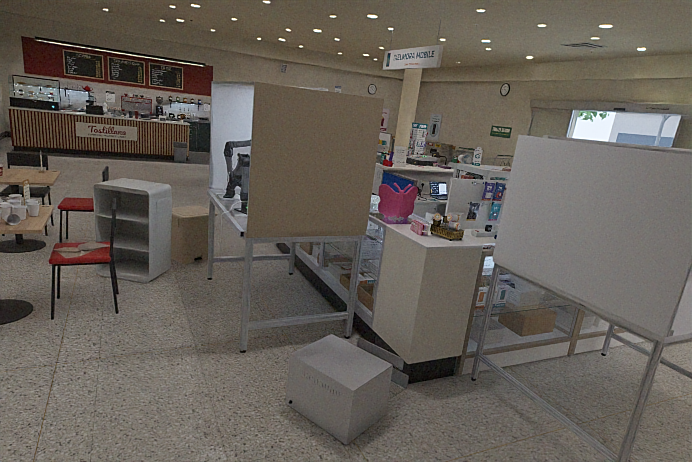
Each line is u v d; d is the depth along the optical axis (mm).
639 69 9523
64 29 11839
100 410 2538
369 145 3178
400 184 5609
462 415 2844
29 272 4164
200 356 3144
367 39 11005
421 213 5717
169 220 4353
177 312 3723
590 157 2379
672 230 2040
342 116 3028
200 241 4828
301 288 4485
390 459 2416
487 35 8870
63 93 12195
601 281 2336
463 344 3208
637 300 2179
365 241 3868
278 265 5039
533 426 2826
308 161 3017
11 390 2628
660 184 2081
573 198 2470
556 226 2567
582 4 6128
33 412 2477
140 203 4393
